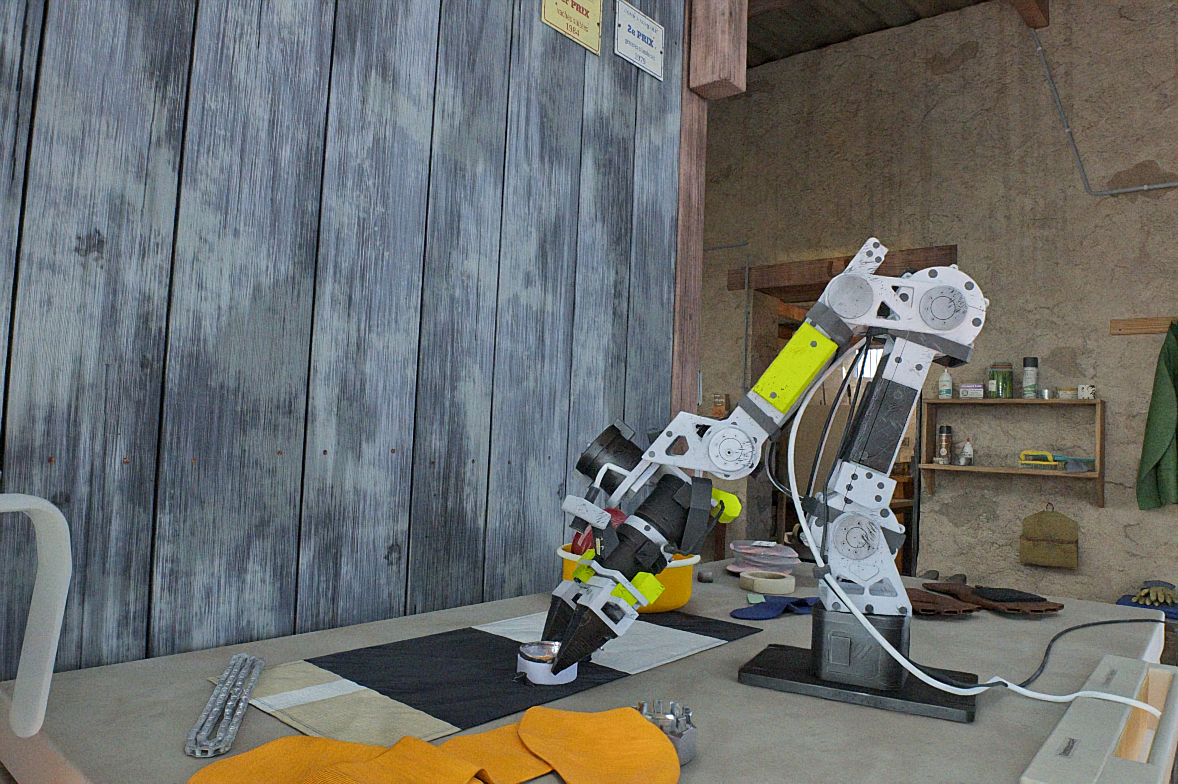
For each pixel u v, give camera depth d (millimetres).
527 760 537
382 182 1039
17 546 722
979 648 907
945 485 3905
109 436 786
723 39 1534
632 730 546
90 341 772
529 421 1248
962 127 3963
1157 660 1059
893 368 737
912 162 4122
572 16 1322
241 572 890
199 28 851
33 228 733
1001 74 3850
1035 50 3756
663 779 495
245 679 676
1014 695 732
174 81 833
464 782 477
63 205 753
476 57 1163
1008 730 638
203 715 577
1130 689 720
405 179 1067
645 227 1486
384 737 572
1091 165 3565
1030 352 3696
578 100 1339
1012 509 3697
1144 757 980
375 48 1029
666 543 749
